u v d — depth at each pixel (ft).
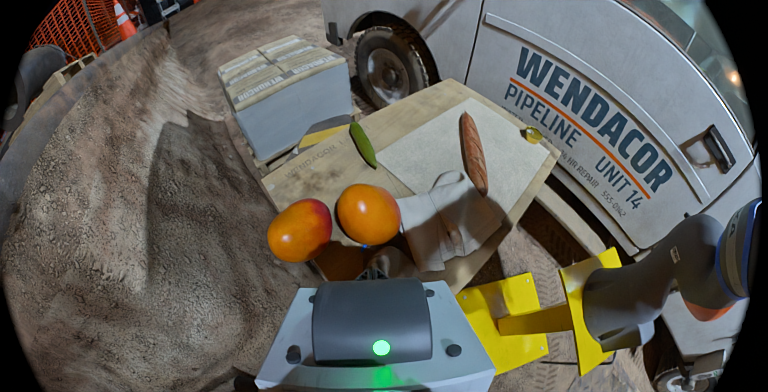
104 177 1.265
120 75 2.082
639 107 1.315
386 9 3.536
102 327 0.938
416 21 3.293
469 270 1.426
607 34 1.189
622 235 2.265
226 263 2.624
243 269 2.851
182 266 1.977
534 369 2.864
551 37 1.828
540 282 3.747
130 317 1.254
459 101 2.395
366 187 1.245
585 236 2.834
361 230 1.226
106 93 1.632
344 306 0.267
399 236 1.567
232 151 5.481
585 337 1.262
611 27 1.088
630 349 2.461
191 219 2.656
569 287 1.531
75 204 0.761
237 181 4.503
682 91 0.668
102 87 1.512
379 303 0.270
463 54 3.109
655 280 0.744
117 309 1.088
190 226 2.548
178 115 4.233
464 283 1.382
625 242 2.240
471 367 0.213
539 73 2.306
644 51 0.895
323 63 4.321
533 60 2.254
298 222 1.206
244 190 4.408
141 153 2.336
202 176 3.524
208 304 2.005
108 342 1.005
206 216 2.991
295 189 1.784
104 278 0.930
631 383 1.933
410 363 0.234
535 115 2.764
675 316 1.231
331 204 1.707
